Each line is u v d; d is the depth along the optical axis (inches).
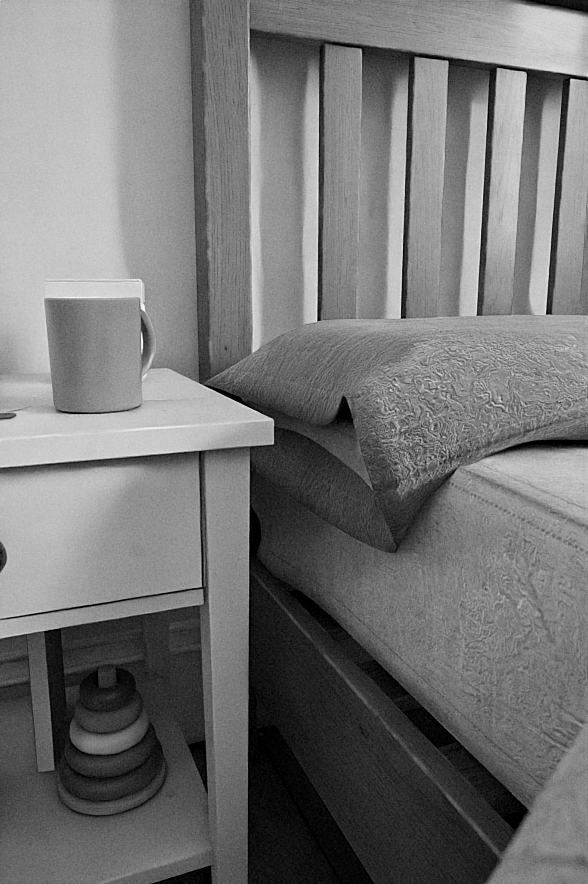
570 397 19.05
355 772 22.80
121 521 21.96
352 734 22.80
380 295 41.85
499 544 16.96
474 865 16.82
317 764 25.89
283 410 26.70
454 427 18.50
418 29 36.49
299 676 26.95
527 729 16.20
